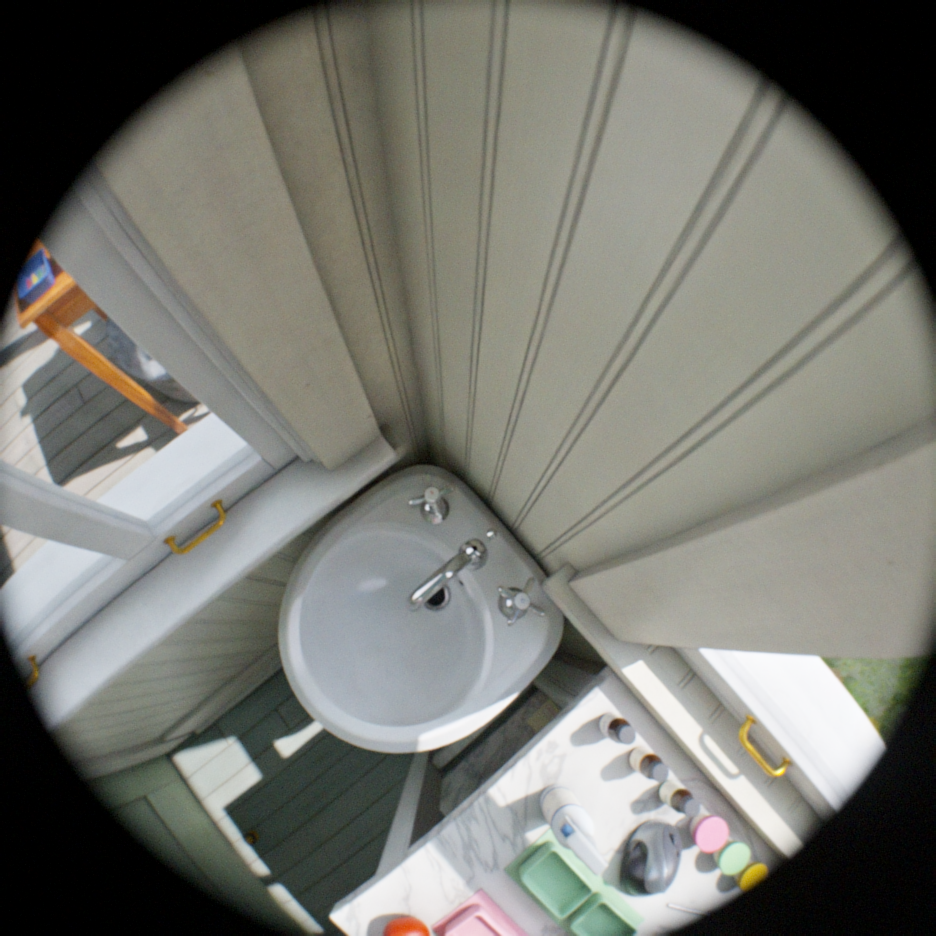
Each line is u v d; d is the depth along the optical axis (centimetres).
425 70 21.9
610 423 30.9
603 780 56.1
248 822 124.0
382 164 31.9
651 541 37.2
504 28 16.4
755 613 26.6
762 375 18.5
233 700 134.8
